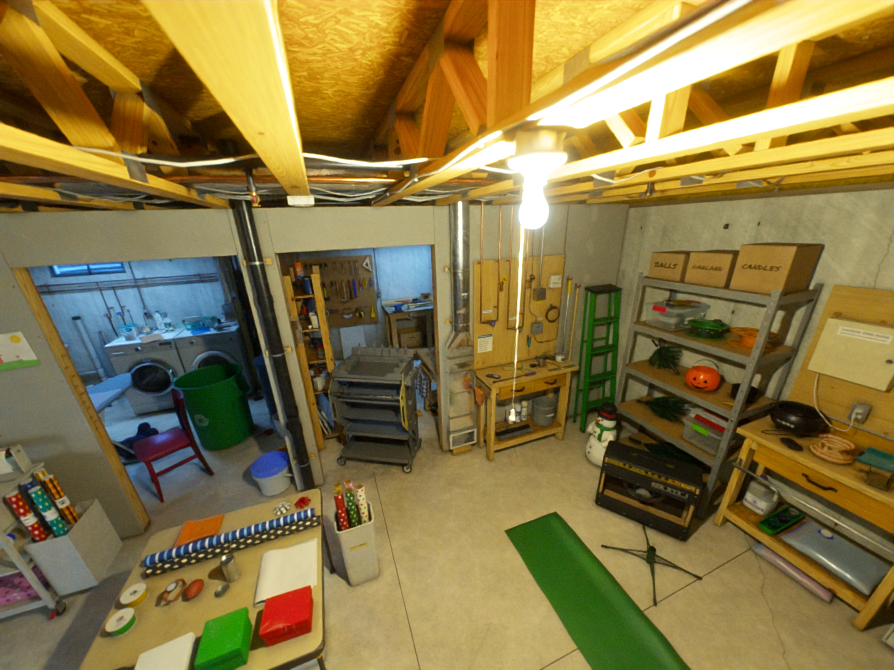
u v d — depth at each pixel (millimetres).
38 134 1570
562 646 1720
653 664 1628
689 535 2302
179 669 1070
